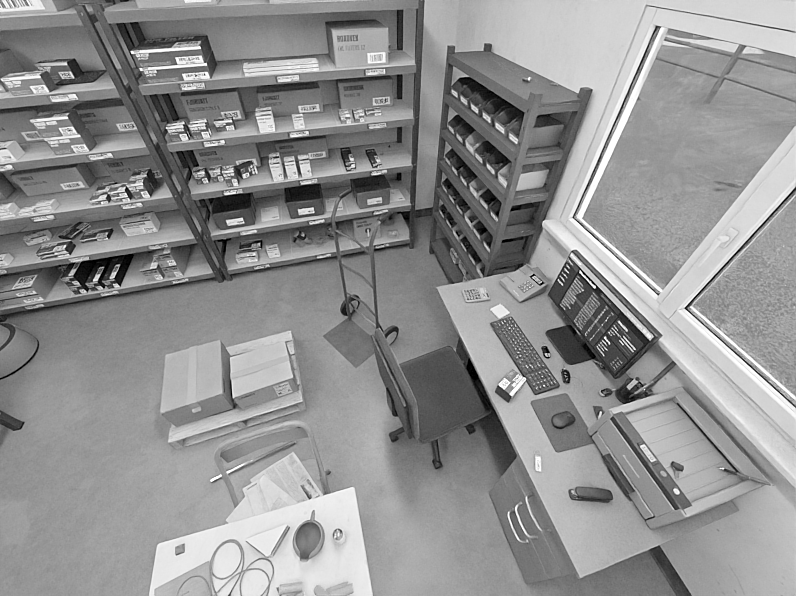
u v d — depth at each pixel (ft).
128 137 7.541
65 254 8.401
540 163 6.222
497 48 7.160
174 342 8.647
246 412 6.944
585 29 4.975
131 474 6.482
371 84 8.444
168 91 6.607
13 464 6.582
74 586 5.316
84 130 6.961
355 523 3.948
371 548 5.700
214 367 6.940
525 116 5.079
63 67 6.651
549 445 4.595
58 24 5.556
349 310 8.831
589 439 4.635
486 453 6.772
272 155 8.481
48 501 6.145
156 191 8.220
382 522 5.960
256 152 8.844
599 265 5.453
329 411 7.383
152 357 8.332
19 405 7.440
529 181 6.113
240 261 10.091
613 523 3.965
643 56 4.307
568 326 5.972
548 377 5.228
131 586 5.329
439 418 5.740
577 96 5.107
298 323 9.084
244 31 7.588
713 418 4.242
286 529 3.813
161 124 8.074
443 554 5.642
